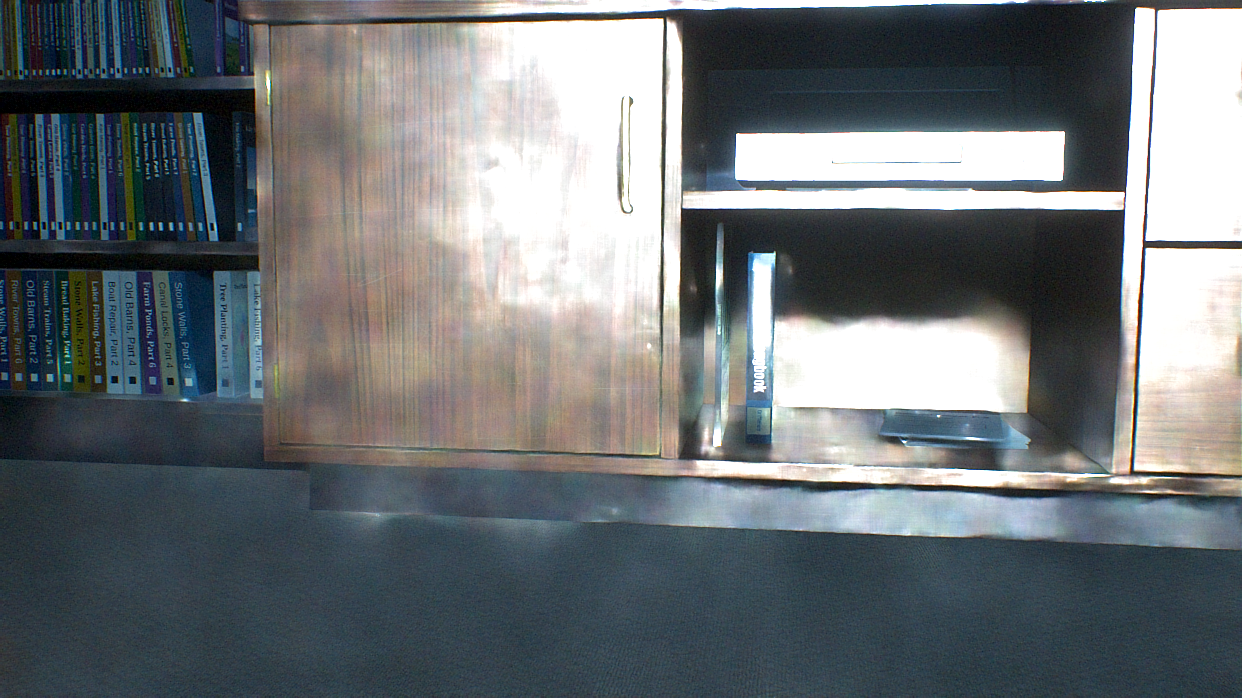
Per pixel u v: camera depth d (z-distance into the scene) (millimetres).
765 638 987
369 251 1338
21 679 887
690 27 1338
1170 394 1227
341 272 1346
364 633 993
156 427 1686
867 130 1699
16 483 1566
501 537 1307
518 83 1293
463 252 1322
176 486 1554
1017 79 1662
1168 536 1282
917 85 1683
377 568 1184
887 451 1369
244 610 1051
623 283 1300
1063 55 1499
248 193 1674
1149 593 1118
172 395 1722
